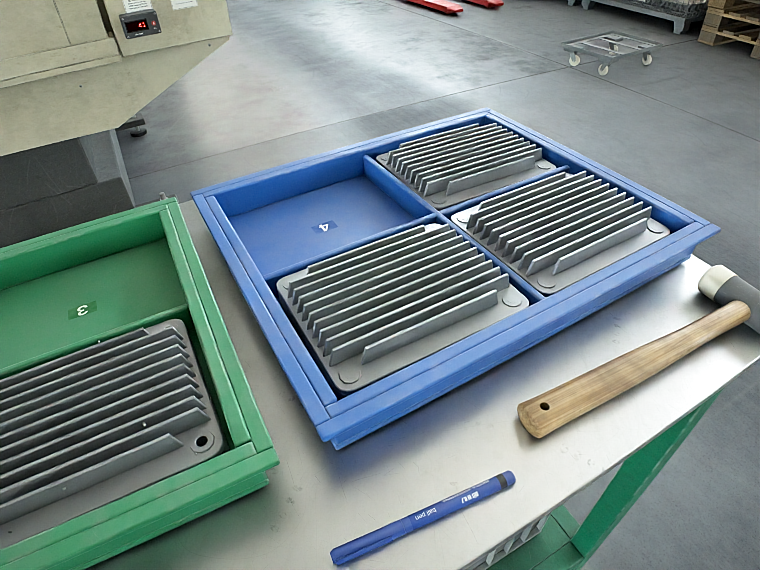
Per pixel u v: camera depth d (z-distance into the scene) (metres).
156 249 0.575
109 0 1.261
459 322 0.428
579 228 0.514
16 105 1.359
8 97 1.337
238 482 0.314
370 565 0.317
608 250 0.496
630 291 0.495
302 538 0.332
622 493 0.720
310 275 0.457
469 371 0.411
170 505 0.300
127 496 0.305
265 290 0.452
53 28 1.248
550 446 0.377
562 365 0.437
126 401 0.357
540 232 0.502
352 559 0.320
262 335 0.479
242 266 0.481
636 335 0.459
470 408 0.407
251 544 0.329
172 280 0.530
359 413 0.348
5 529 0.301
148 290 0.519
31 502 0.305
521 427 0.391
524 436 0.385
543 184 0.576
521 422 0.391
